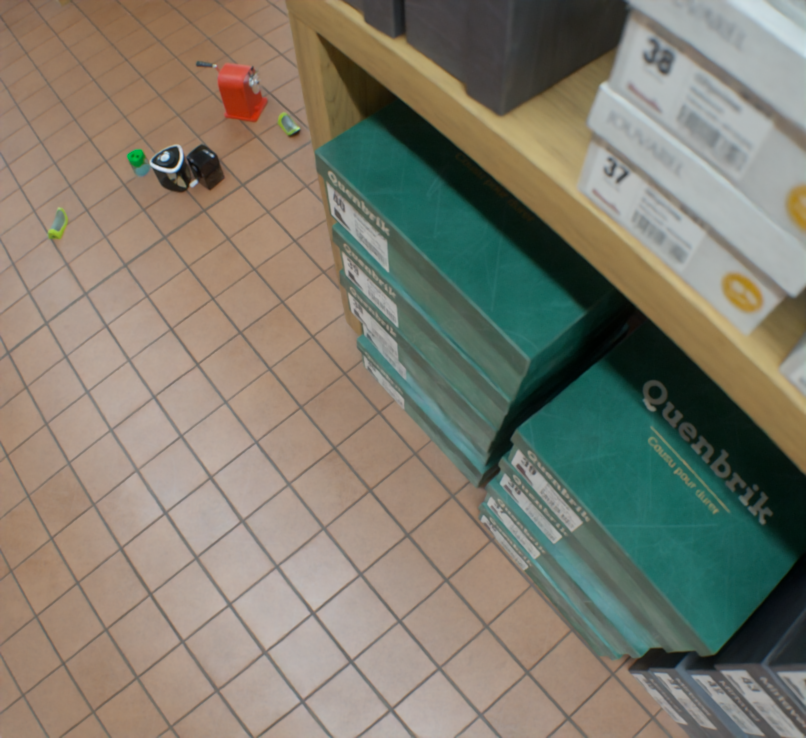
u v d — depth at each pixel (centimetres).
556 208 52.6
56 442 126.1
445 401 99.2
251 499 121.4
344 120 79.9
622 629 89.3
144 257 142.8
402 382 117.4
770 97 30.1
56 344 134.5
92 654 109.8
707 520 71.7
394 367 117.6
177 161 143.5
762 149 33.2
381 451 125.0
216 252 142.9
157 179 151.6
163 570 116.1
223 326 135.6
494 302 68.2
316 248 142.9
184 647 110.7
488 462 110.2
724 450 74.9
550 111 53.2
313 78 73.4
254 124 157.8
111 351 133.7
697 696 84.3
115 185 151.3
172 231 145.7
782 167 32.8
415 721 106.0
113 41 173.5
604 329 90.7
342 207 82.1
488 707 107.0
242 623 112.8
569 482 73.6
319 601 114.2
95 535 118.5
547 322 67.3
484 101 52.6
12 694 106.1
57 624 111.7
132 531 118.9
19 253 144.2
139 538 118.4
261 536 118.7
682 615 67.5
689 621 67.3
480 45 48.0
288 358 132.6
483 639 111.4
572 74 55.0
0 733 103.0
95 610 113.2
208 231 145.2
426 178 74.7
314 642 111.3
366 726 105.7
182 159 144.2
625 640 88.9
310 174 151.1
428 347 89.1
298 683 108.6
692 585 68.8
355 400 129.0
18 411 128.5
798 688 57.8
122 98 163.4
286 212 146.8
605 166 45.3
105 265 142.2
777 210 35.1
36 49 174.4
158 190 150.2
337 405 128.6
